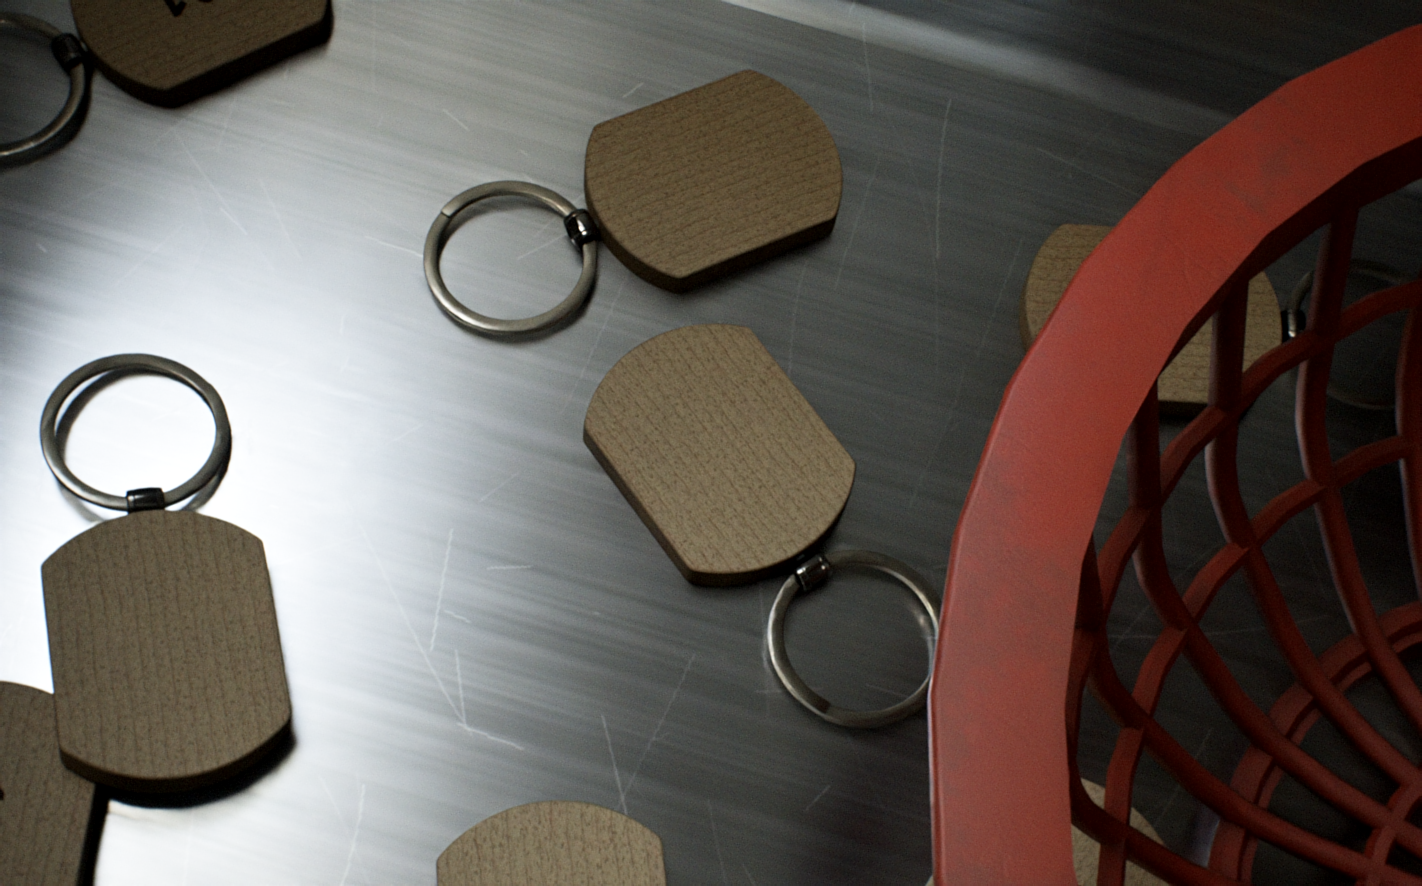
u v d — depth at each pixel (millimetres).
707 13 411
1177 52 401
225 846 335
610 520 365
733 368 372
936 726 253
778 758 349
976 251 394
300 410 368
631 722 350
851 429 376
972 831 248
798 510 362
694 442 366
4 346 368
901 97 407
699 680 354
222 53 390
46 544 353
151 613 340
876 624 361
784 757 350
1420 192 408
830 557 362
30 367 367
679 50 407
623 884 332
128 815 336
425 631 353
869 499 371
